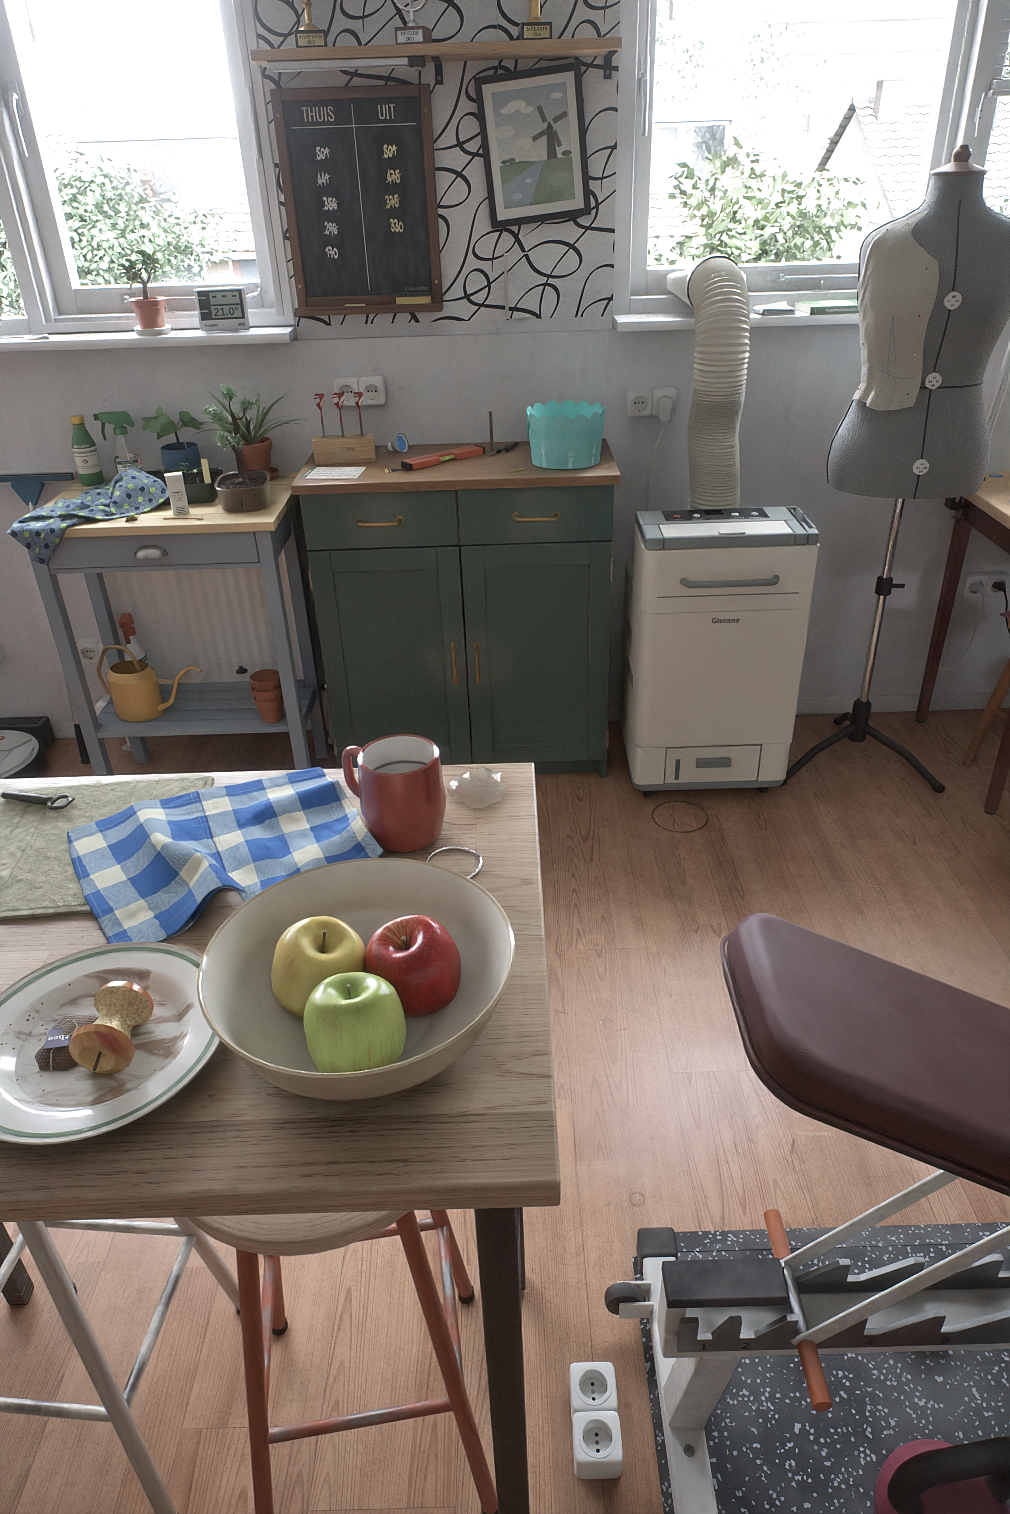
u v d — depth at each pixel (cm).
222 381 249.6
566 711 261.6
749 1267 114.6
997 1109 88.0
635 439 258.5
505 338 245.1
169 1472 130.0
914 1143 84.3
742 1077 183.2
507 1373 80.1
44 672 291.9
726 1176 165.5
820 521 270.7
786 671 240.3
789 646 236.8
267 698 249.9
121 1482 129.2
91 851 93.6
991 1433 130.2
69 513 224.3
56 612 235.7
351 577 241.1
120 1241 158.5
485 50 203.4
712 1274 114.0
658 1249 147.8
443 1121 66.7
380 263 236.7
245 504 228.7
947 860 237.7
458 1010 73.3
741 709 245.8
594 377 250.2
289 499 240.5
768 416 255.8
